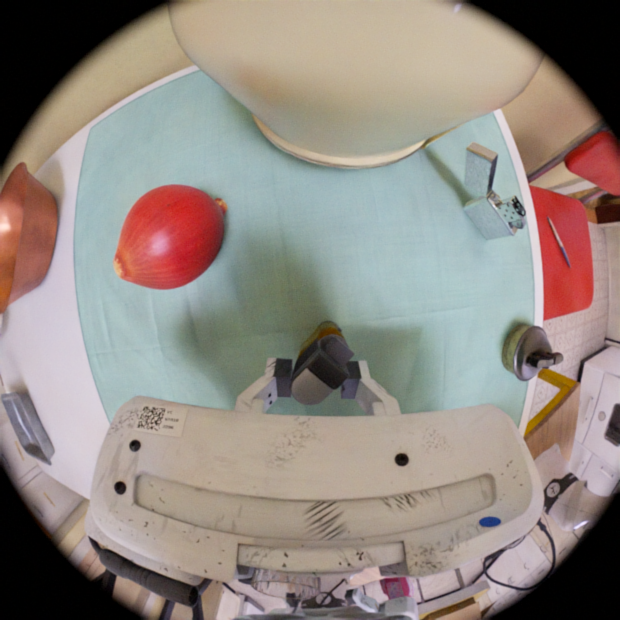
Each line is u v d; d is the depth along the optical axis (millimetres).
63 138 155
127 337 190
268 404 130
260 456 81
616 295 892
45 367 199
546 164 246
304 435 90
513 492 57
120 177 167
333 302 186
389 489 71
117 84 131
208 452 79
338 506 67
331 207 176
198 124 162
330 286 185
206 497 65
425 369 195
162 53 120
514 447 75
